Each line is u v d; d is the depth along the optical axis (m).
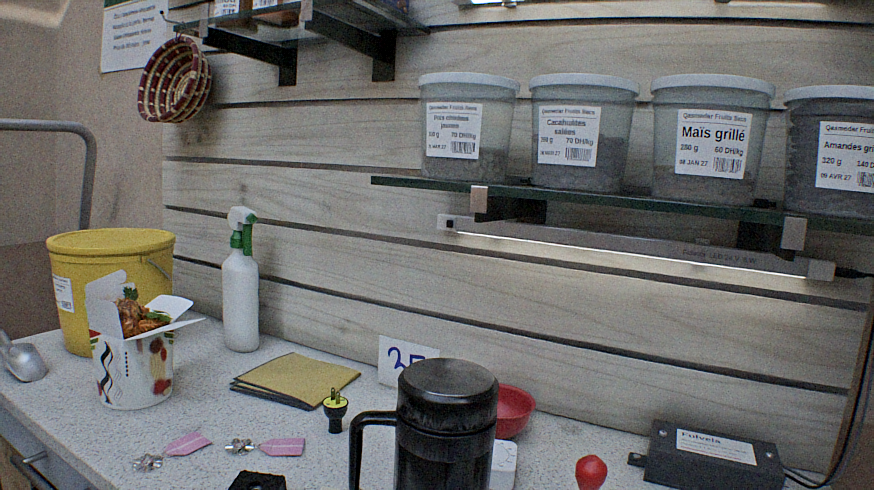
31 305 1.294
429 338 0.769
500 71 0.671
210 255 0.986
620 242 0.597
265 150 0.884
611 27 0.597
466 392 0.391
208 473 0.505
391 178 0.534
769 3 0.510
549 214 0.663
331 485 0.509
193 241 1.007
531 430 0.647
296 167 0.867
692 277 0.588
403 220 0.767
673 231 0.593
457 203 0.722
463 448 0.387
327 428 0.623
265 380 0.719
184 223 1.015
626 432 0.646
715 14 0.539
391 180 0.535
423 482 0.394
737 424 0.577
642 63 0.586
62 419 0.565
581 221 0.644
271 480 0.480
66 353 0.758
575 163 0.487
